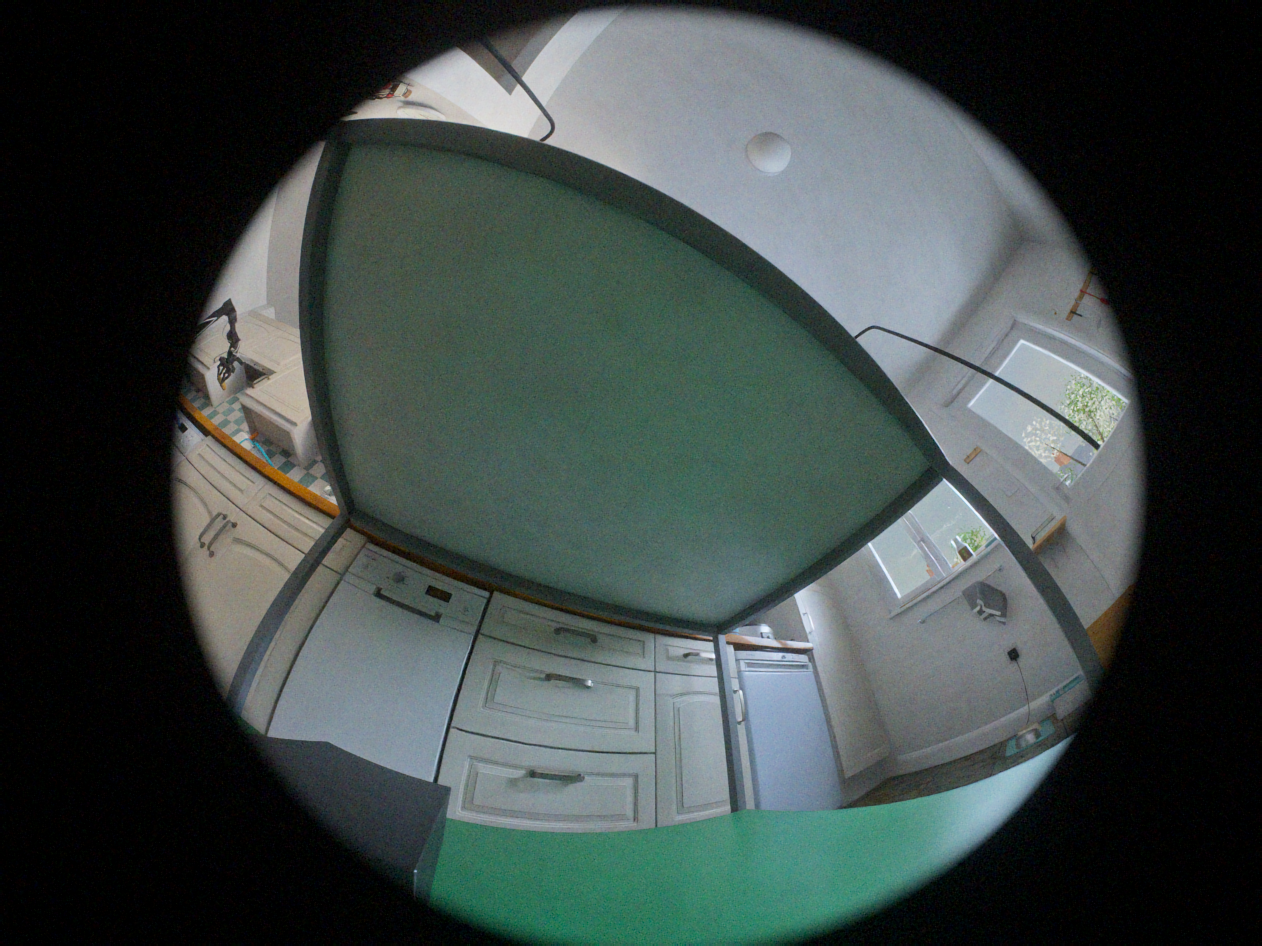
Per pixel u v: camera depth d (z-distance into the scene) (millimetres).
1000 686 699
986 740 600
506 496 568
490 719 546
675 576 767
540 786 476
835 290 1469
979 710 731
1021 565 285
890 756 991
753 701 965
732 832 358
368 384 381
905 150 750
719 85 688
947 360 1590
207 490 288
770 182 1078
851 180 989
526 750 532
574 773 541
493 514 604
